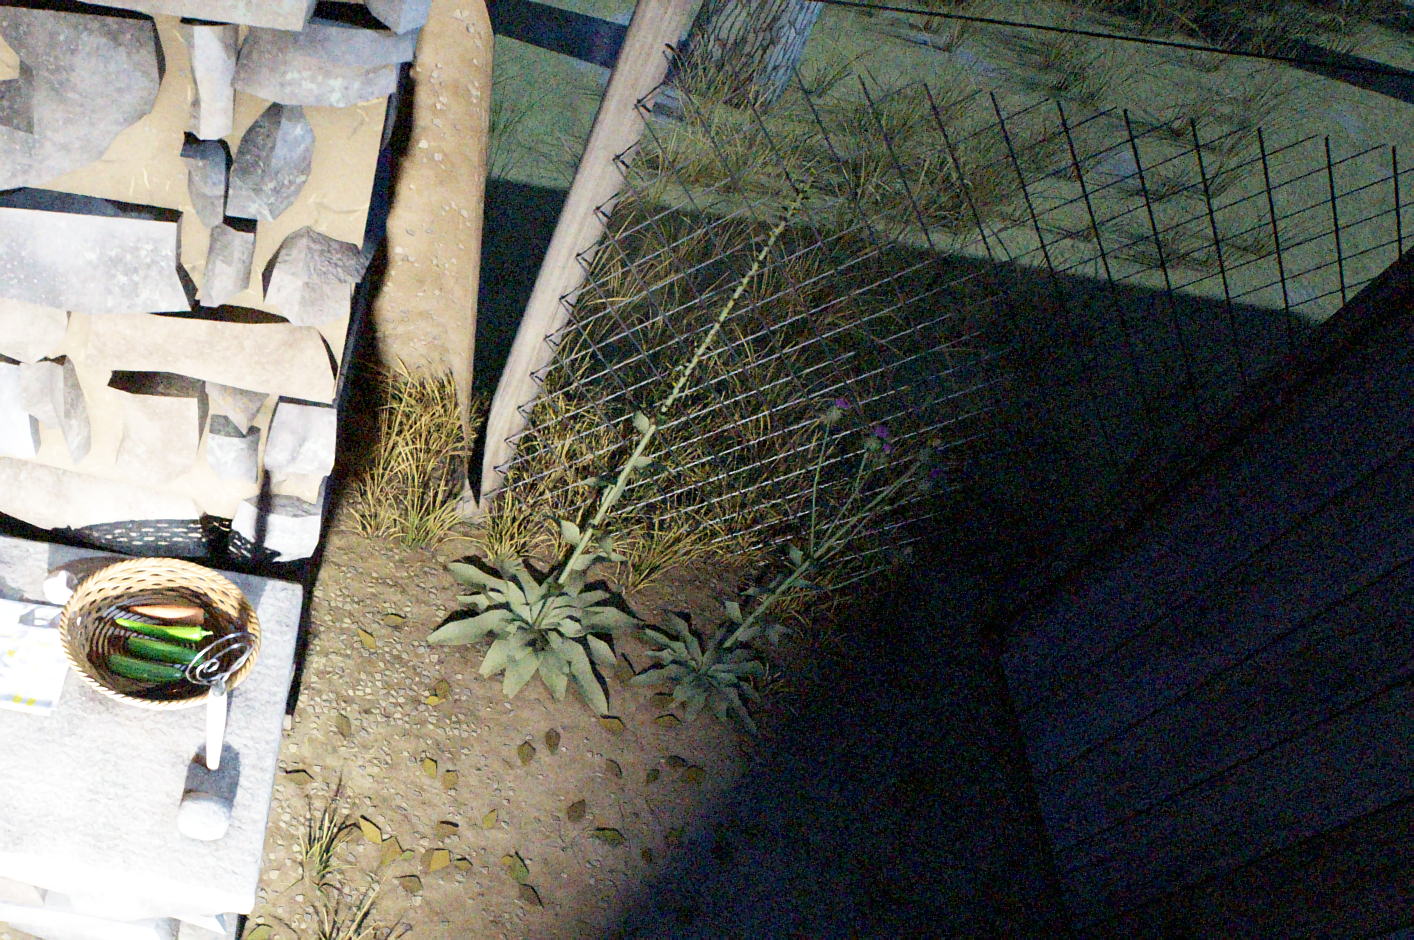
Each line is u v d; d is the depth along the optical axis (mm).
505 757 2035
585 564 1998
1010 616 2134
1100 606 1878
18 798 1378
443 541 2296
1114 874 1748
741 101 3308
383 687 2118
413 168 1909
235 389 1337
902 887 1896
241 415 1331
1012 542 2064
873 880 1901
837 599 2249
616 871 1909
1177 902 1617
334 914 1821
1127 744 1766
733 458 2471
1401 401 1388
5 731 1432
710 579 2275
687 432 2390
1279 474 1558
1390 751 1333
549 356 1933
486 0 1207
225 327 1235
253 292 1225
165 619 1509
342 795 1988
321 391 1293
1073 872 1839
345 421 2512
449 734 2061
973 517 2354
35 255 1192
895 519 2374
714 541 2235
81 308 1216
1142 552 1800
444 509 2375
